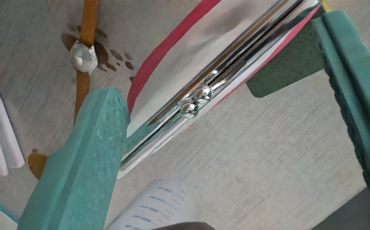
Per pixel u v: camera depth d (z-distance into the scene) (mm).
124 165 160
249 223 538
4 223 712
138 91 208
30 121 604
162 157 546
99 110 152
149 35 487
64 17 517
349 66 115
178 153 535
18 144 627
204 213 557
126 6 483
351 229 1530
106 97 158
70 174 127
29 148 626
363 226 1508
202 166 530
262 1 143
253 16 145
